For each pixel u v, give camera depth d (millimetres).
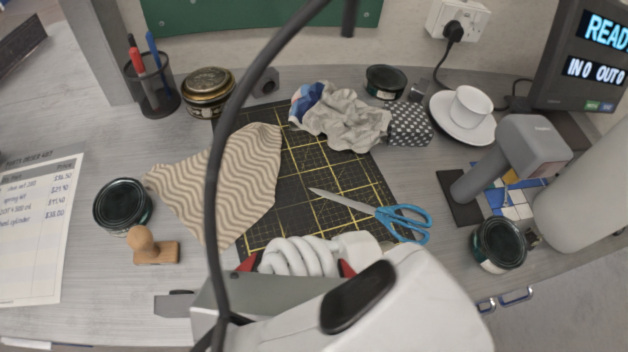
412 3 497
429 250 386
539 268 373
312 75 579
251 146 437
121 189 378
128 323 308
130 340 298
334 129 476
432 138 504
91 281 331
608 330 538
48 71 581
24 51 611
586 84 424
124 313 314
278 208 408
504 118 290
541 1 481
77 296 317
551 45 381
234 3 449
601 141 299
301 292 164
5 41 540
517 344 899
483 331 91
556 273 368
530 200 442
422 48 592
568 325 680
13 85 554
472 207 424
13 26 565
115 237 368
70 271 334
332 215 407
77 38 374
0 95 533
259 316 140
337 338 80
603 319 560
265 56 82
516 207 432
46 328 287
